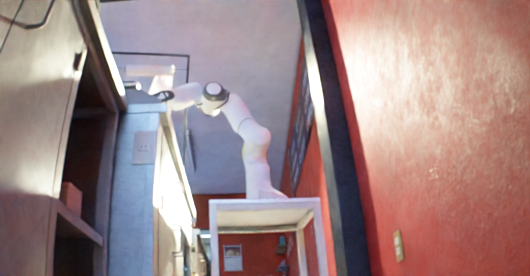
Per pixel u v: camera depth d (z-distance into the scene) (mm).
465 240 879
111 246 1019
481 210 808
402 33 1234
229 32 3429
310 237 3630
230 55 3720
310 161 3448
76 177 1103
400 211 1352
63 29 703
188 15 3188
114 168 1131
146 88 4080
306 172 3725
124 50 3496
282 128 5087
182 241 1496
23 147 542
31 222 556
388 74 1410
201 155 5641
